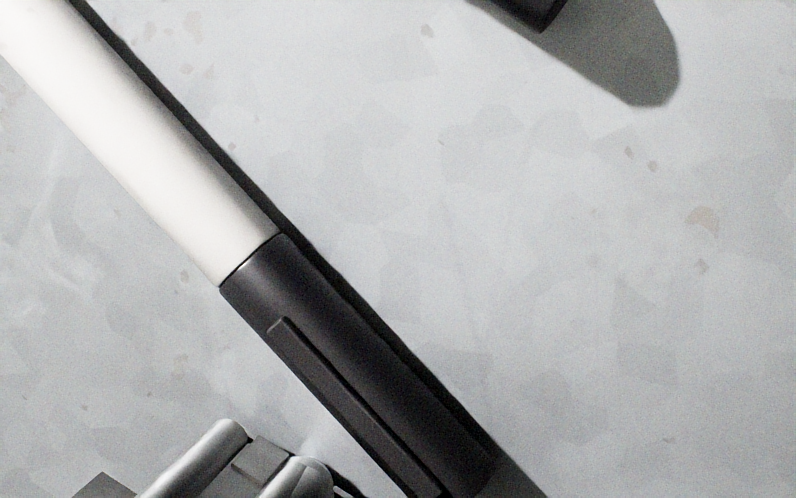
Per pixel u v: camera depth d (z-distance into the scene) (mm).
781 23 155
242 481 181
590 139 167
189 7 181
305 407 194
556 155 169
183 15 181
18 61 178
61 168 196
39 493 216
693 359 171
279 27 177
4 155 199
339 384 173
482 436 185
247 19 178
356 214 181
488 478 176
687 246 167
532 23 153
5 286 206
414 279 181
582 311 174
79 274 200
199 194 175
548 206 171
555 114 167
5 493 219
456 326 181
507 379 181
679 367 172
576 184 169
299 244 186
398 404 175
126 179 178
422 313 182
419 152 175
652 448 177
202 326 196
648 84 162
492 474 177
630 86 163
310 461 191
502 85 169
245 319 179
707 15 157
